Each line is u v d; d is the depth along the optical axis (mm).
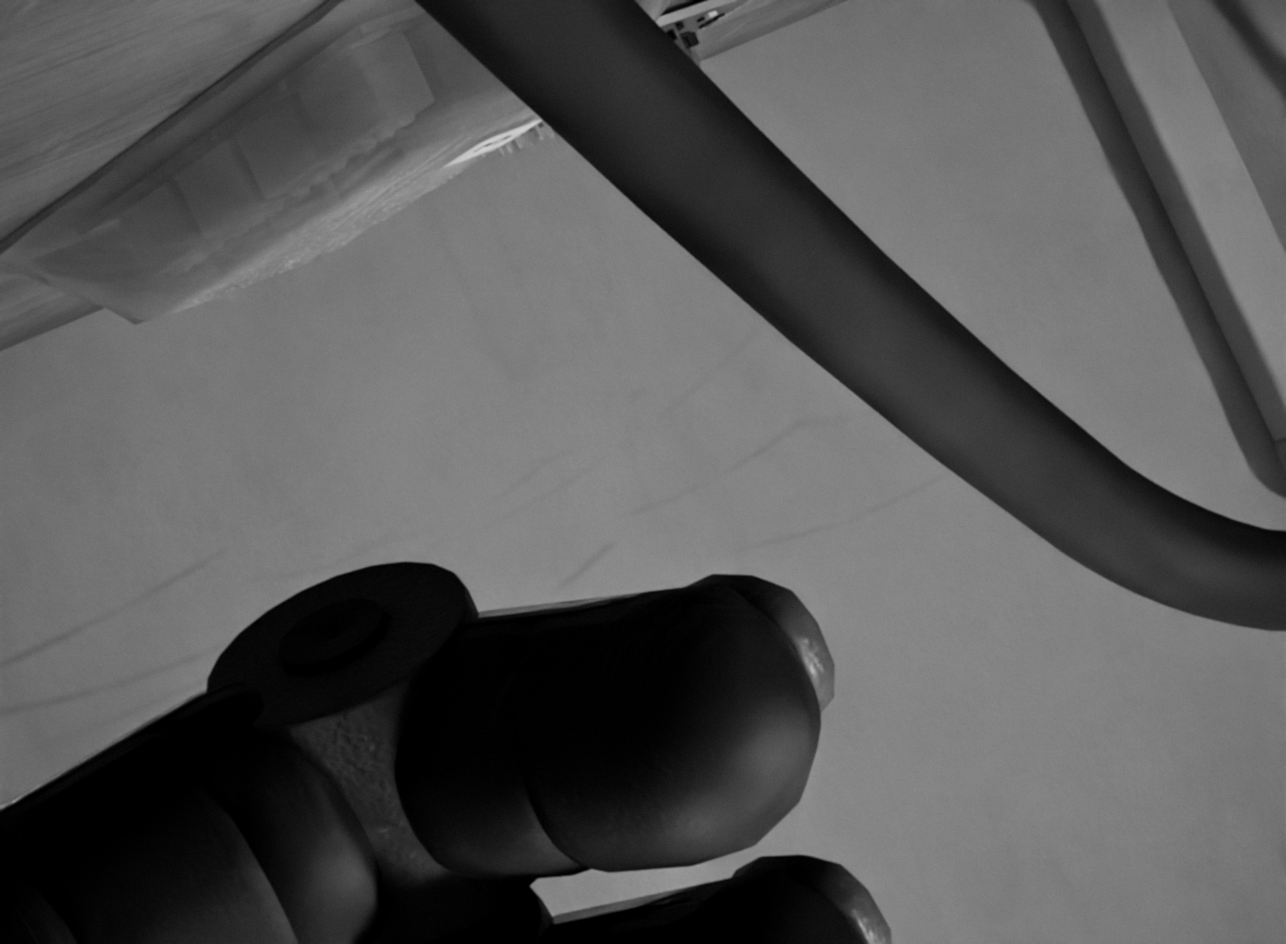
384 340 724
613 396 741
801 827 740
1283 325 791
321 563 711
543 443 733
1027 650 767
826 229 164
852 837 744
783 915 159
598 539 734
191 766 158
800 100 770
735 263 162
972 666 762
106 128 488
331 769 158
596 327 742
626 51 146
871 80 777
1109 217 794
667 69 149
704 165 154
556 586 729
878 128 776
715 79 763
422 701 158
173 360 707
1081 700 770
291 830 157
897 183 775
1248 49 815
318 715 157
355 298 723
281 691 160
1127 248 794
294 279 719
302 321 718
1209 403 795
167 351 707
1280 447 795
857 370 174
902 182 776
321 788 158
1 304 616
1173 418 791
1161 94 790
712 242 159
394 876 161
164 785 157
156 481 701
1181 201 790
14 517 689
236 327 713
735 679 154
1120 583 208
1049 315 784
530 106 148
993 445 185
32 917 154
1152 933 767
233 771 157
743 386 753
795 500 753
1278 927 779
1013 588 769
